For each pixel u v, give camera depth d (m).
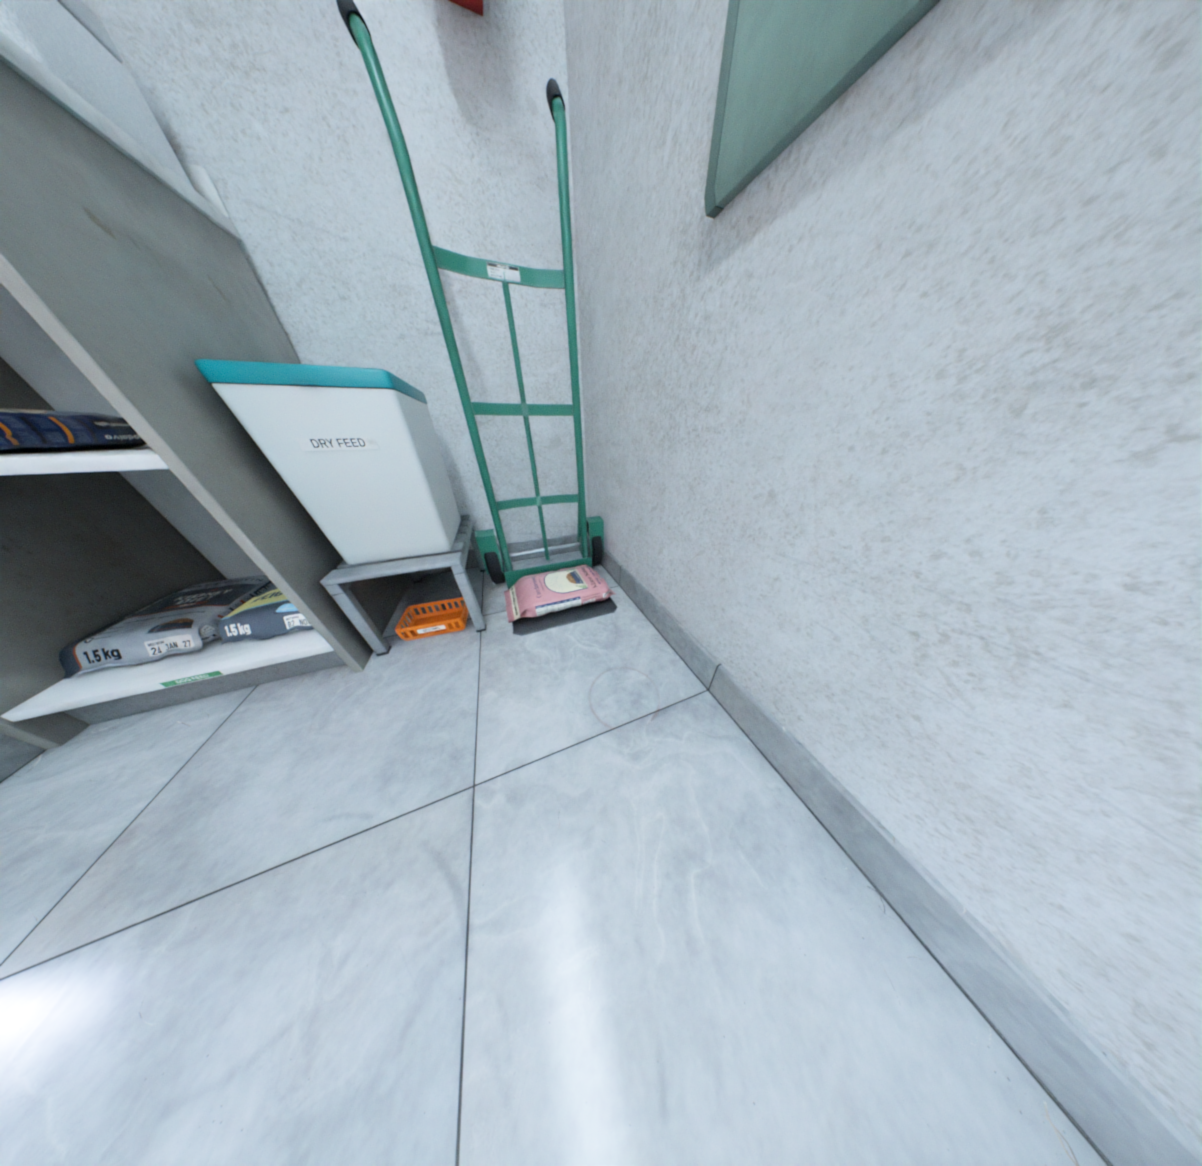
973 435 0.192
